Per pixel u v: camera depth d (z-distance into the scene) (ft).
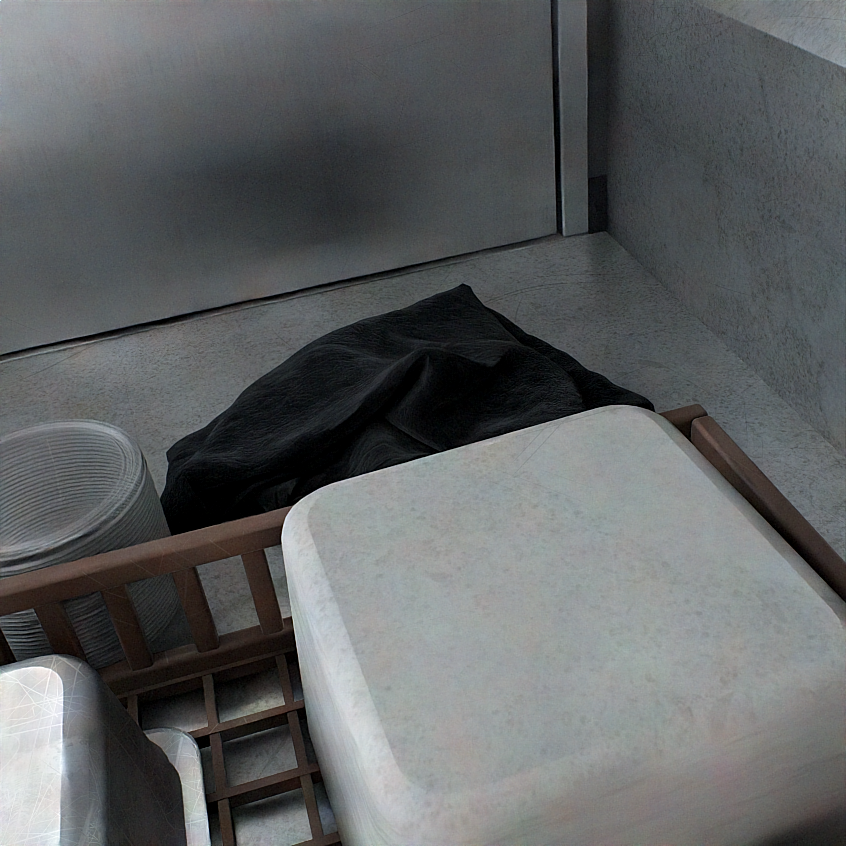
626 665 1.111
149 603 1.867
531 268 2.962
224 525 1.643
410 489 1.396
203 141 2.660
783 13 2.020
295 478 2.178
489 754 1.036
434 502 1.368
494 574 1.246
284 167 2.757
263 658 1.782
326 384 2.282
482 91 2.790
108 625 1.805
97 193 2.660
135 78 2.530
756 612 1.154
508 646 1.150
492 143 2.881
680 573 1.216
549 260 2.992
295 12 2.547
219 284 2.892
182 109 2.601
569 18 2.730
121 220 2.716
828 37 1.891
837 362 2.074
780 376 2.306
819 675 1.078
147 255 2.788
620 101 2.788
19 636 1.760
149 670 1.740
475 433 2.159
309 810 1.529
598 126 3.071
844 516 1.988
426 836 0.988
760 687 1.070
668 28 2.428
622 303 2.745
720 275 2.469
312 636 1.239
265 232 2.844
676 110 2.487
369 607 1.221
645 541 1.266
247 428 2.244
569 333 2.647
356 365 2.294
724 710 1.054
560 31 2.745
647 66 2.581
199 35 2.516
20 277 2.727
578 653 1.132
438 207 2.945
